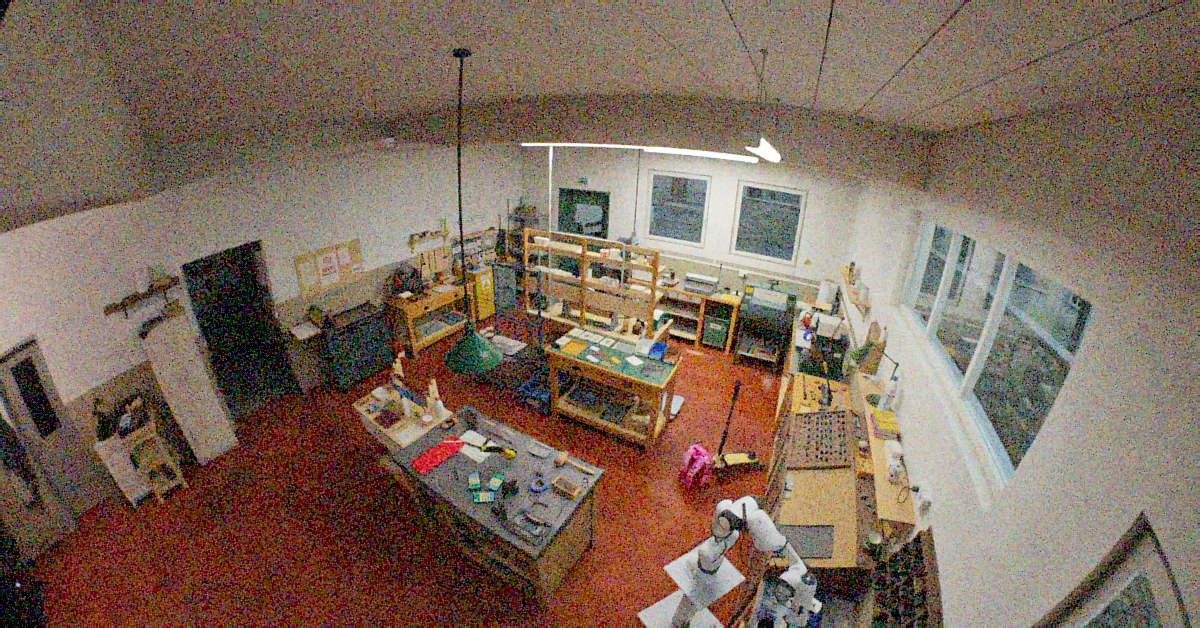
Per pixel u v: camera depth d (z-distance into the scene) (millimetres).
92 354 1084
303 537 2075
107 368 1266
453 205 5766
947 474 1085
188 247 2179
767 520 1318
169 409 2014
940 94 1044
